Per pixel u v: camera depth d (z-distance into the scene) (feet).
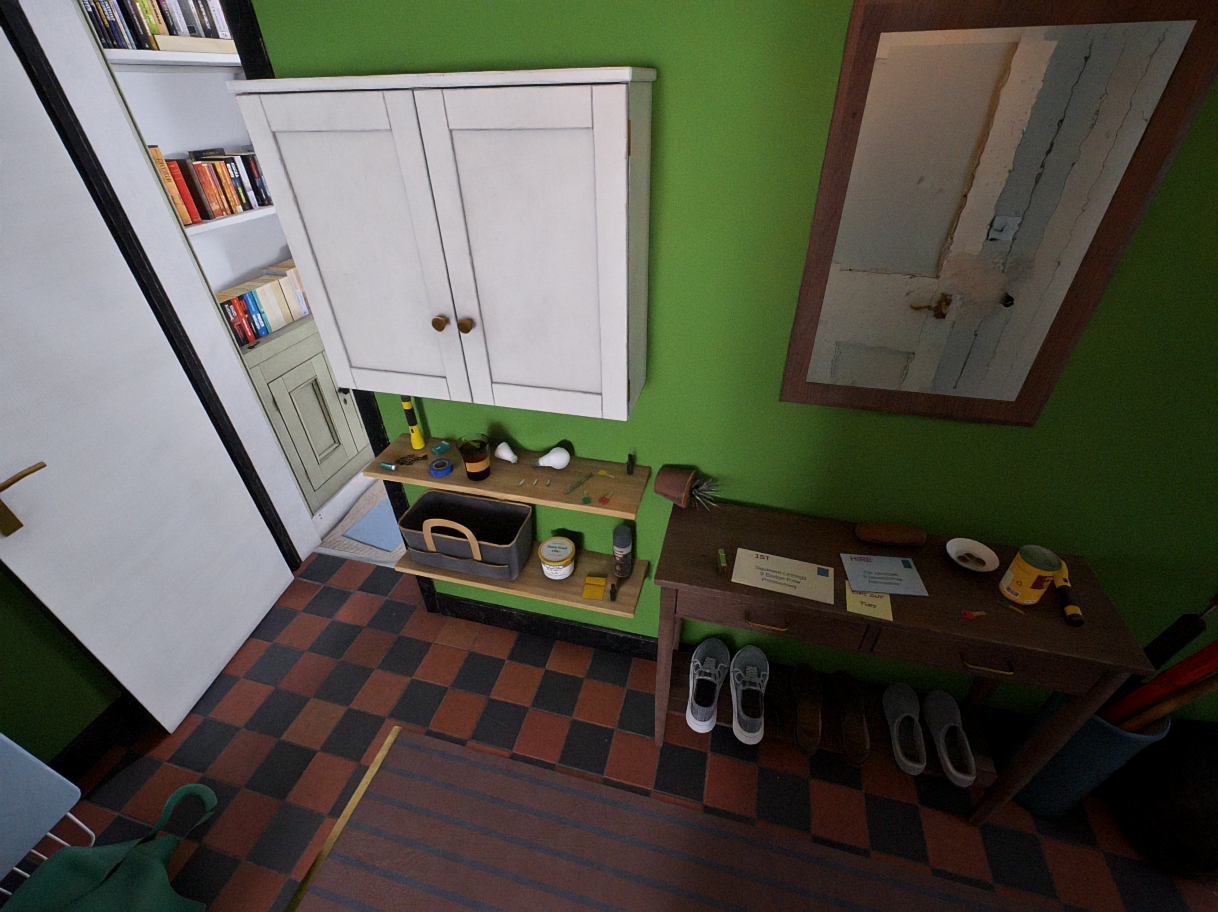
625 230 3.041
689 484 4.540
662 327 4.016
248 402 6.631
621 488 4.536
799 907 4.437
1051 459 3.824
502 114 2.861
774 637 5.664
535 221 3.168
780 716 5.182
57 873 4.263
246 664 6.457
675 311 3.920
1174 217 2.898
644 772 5.347
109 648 5.045
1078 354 3.397
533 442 4.987
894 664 5.429
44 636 5.006
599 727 5.732
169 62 5.743
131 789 5.318
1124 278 3.110
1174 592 4.168
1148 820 4.544
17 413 4.236
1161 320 3.180
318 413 8.012
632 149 2.919
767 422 4.241
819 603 3.781
